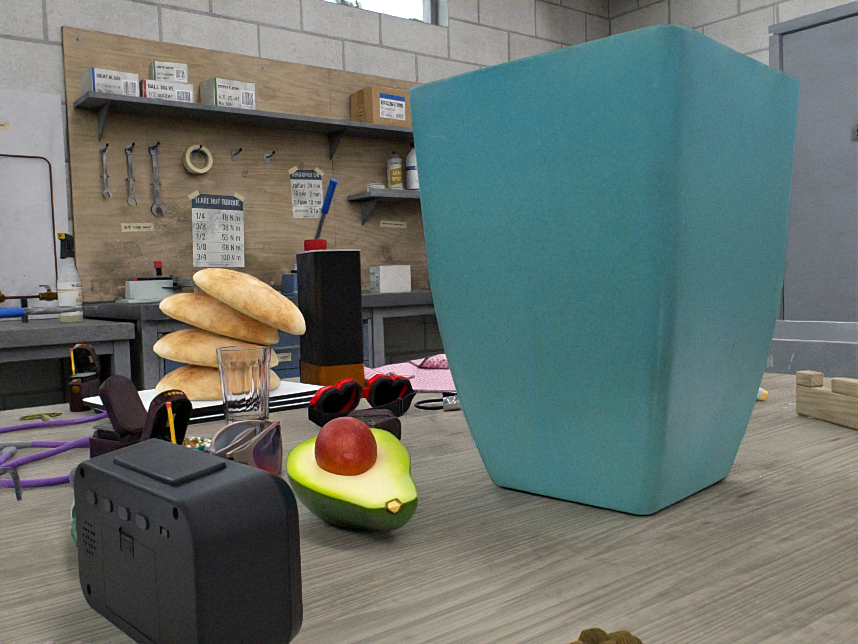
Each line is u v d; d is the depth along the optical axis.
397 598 0.371
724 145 0.463
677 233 0.427
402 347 3.662
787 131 0.534
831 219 3.598
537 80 0.465
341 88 3.396
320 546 0.447
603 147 0.440
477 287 0.518
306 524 0.489
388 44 3.567
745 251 0.498
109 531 0.343
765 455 0.630
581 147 0.450
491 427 0.538
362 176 3.474
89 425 0.866
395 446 0.502
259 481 0.307
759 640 0.318
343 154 3.411
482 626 0.339
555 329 0.482
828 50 3.563
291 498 0.311
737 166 0.479
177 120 2.961
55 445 0.736
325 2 3.362
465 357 0.537
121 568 0.335
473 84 0.499
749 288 0.509
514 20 4.043
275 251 3.225
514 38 4.047
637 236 0.433
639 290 0.437
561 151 0.459
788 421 0.765
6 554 0.451
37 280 2.673
